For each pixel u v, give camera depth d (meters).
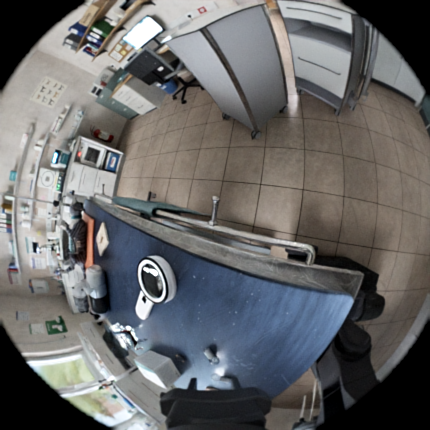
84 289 0.334
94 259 0.530
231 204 1.040
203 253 0.282
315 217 0.754
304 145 0.822
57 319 0.737
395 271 0.352
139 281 0.281
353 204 0.628
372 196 0.550
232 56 0.382
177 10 0.429
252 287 0.193
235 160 1.065
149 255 0.308
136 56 0.681
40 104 0.591
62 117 1.037
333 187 0.709
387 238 0.450
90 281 0.364
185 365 0.224
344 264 0.504
